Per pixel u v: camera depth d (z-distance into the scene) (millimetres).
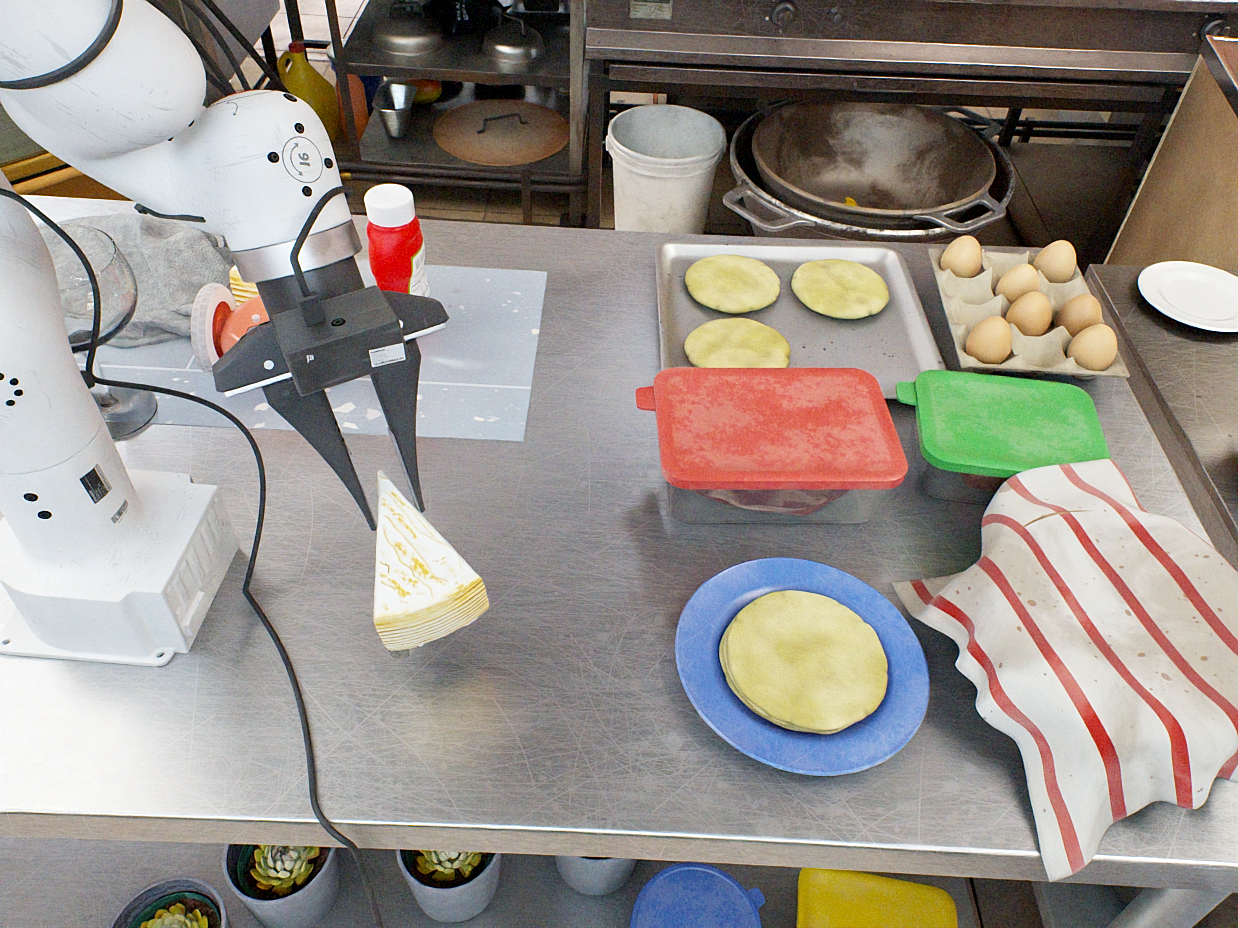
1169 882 690
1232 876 680
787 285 1135
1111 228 2391
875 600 797
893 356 1048
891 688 742
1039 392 918
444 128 2897
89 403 661
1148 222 2052
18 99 525
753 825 675
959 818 686
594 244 1182
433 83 2943
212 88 2623
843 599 799
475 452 919
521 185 2747
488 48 2624
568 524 860
